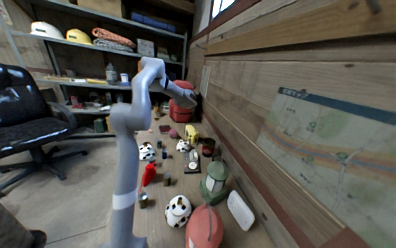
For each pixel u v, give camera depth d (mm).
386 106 212
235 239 410
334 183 272
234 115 660
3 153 861
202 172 649
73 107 1598
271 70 438
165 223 418
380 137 214
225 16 756
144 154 642
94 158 1481
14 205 950
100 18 1380
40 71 1577
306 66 331
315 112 306
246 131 565
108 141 1799
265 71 463
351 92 252
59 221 910
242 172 594
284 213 386
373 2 193
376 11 207
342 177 259
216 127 876
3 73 1017
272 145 425
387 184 208
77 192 1109
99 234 884
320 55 301
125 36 1729
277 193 412
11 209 926
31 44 1452
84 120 2013
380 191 214
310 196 321
